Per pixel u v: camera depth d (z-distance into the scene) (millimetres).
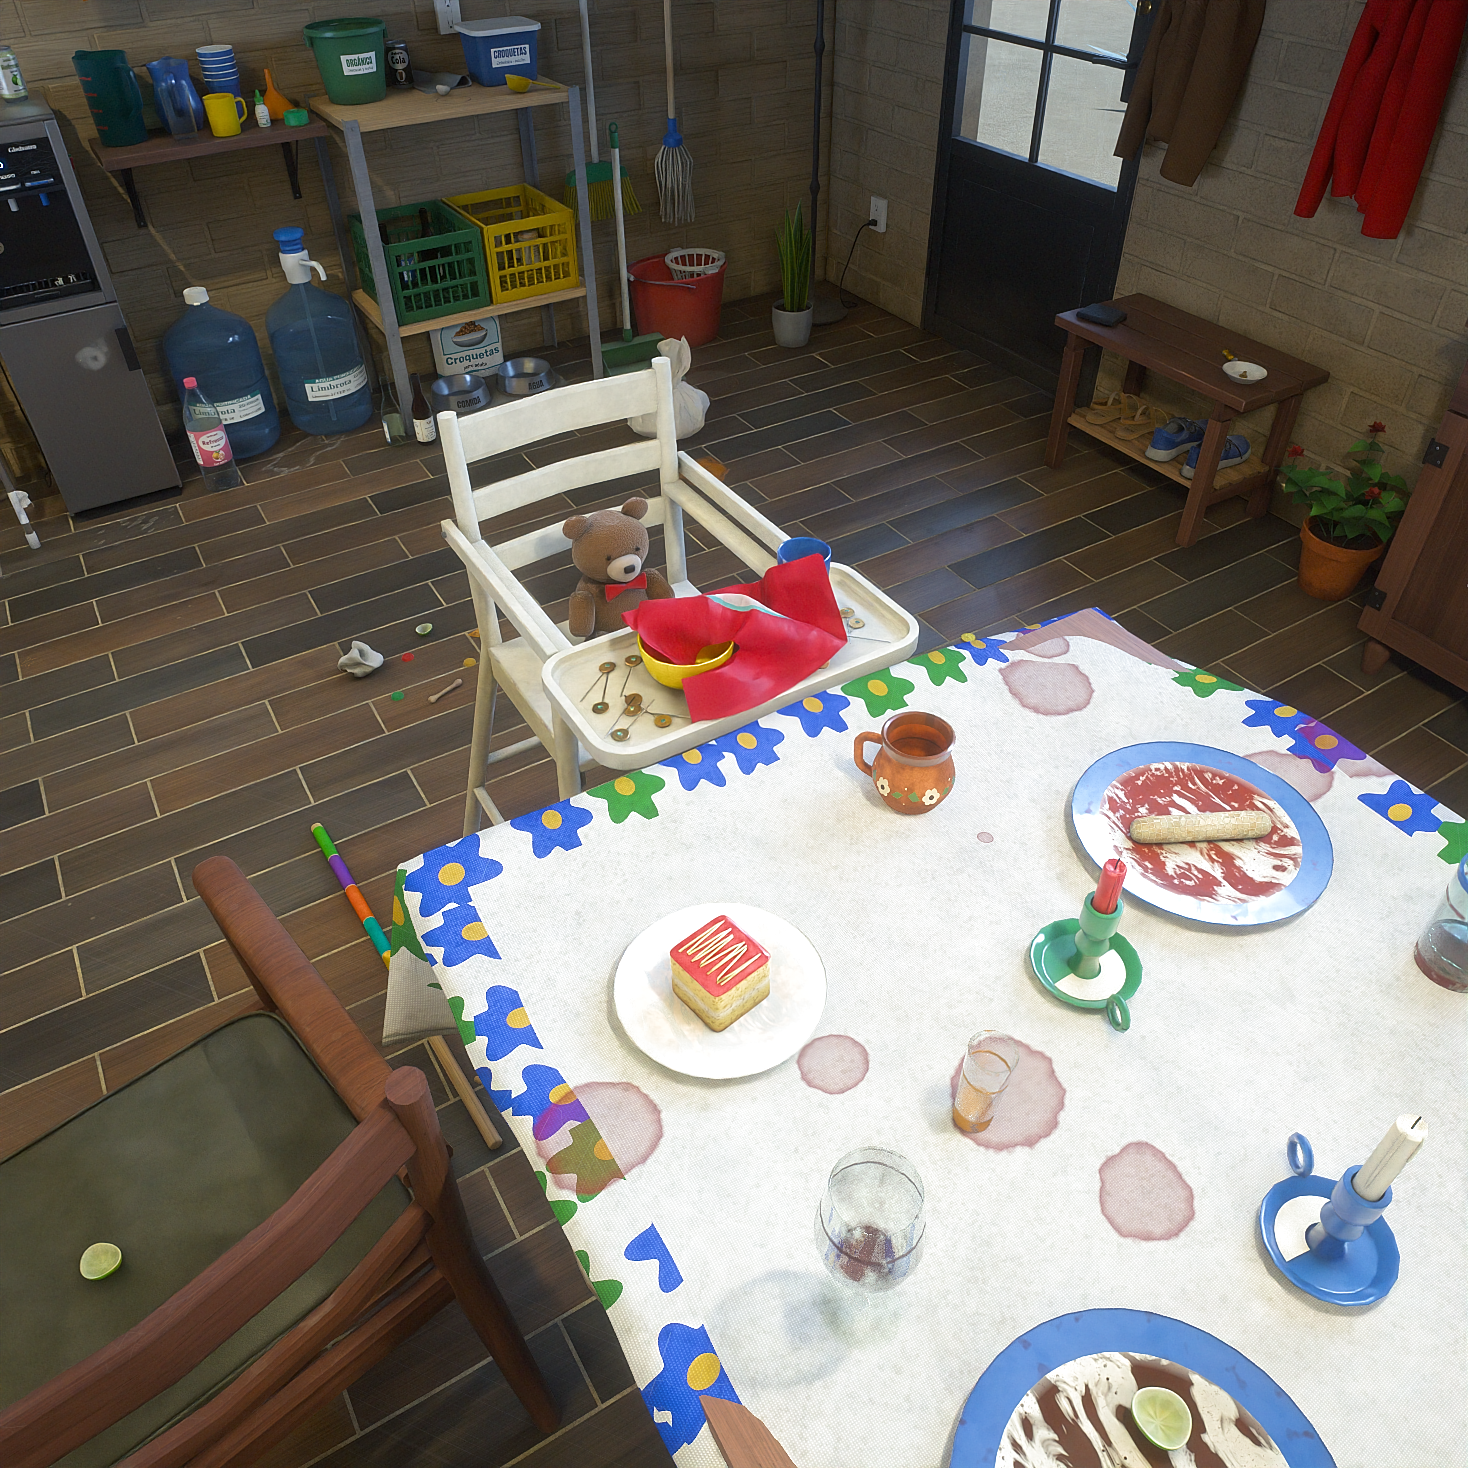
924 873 1181
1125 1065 1005
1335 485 2653
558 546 1807
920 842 1214
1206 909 1112
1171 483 3333
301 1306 1144
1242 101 2826
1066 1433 775
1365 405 2838
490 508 1696
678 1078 999
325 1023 1165
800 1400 798
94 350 3001
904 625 1490
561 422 1696
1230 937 1112
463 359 3876
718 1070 986
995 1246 884
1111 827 1205
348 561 3051
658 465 1813
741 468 3419
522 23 3314
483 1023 1028
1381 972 1077
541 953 1100
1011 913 1139
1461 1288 850
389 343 3415
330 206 3461
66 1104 1821
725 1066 989
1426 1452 765
